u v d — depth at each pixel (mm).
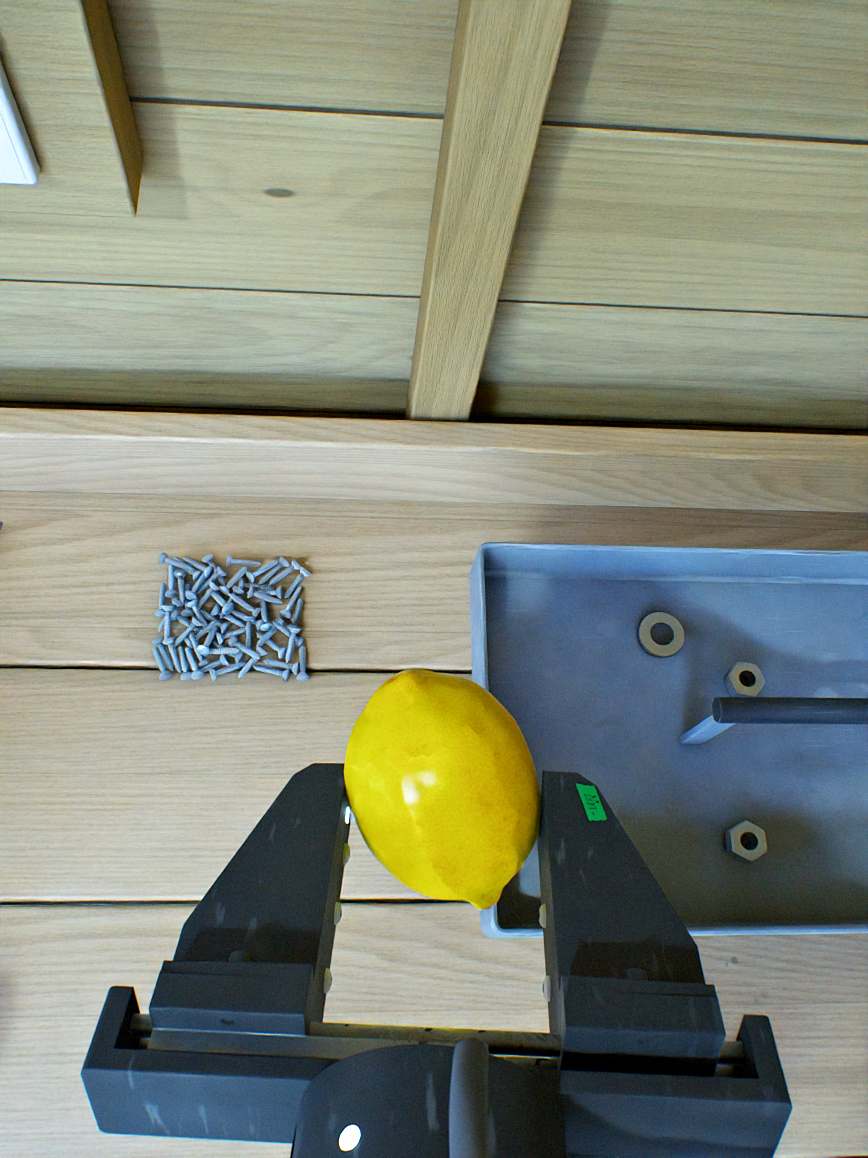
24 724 554
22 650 569
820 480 604
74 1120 485
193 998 216
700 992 219
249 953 228
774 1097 205
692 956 234
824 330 555
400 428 564
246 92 400
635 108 410
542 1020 520
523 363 582
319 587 599
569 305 533
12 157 373
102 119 368
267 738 562
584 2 364
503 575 519
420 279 510
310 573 601
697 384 606
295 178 443
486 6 327
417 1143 182
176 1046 215
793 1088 518
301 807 272
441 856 262
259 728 564
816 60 389
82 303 525
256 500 616
